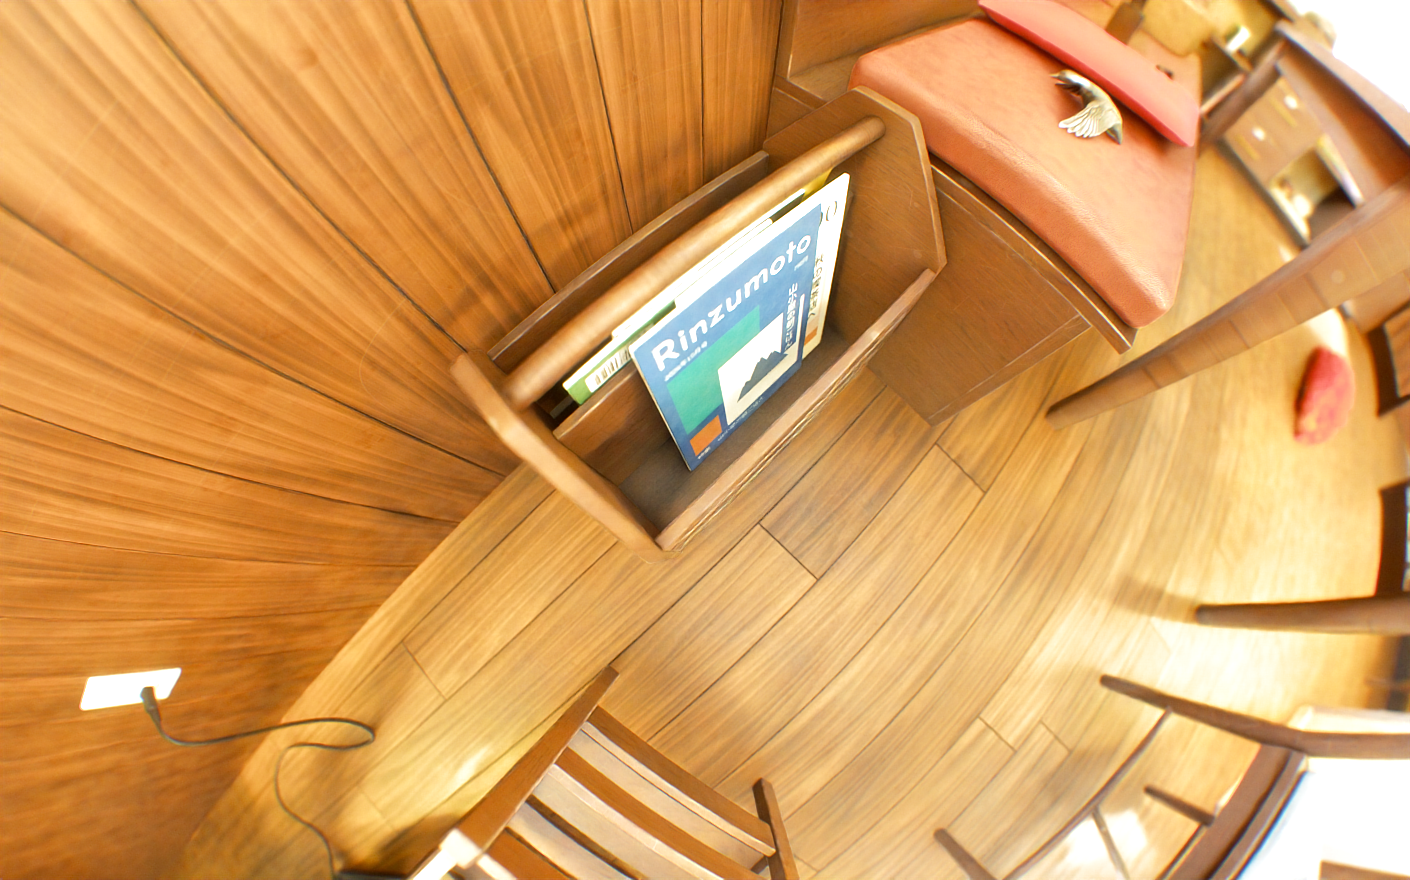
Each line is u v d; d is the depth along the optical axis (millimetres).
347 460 339
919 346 542
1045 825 461
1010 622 568
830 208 364
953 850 417
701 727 541
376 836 463
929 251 378
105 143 57
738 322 380
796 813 501
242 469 238
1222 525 588
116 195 75
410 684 547
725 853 360
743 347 422
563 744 315
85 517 120
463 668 558
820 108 337
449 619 577
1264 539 570
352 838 455
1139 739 487
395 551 513
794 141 394
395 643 564
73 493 108
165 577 203
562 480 246
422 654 561
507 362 389
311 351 240
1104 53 271
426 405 385
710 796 391
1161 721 356
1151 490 616
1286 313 209
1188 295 747
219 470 219
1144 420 654
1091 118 263
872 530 612
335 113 148
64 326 76
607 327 254
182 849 356
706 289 312
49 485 89
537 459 232
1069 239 280
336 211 191
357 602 510
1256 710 455
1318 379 596
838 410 659
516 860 170
